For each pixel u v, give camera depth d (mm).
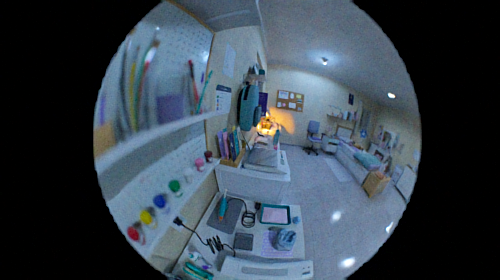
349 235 422
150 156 137
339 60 1212
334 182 1553
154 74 104
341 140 2617
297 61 2109
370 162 1186
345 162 2067
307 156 2632
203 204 407
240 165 551
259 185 500
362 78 1276
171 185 171
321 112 2747
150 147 137
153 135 97
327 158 2522
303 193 1389
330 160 2418
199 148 354
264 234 324
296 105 2828
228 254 201
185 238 200
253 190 522
